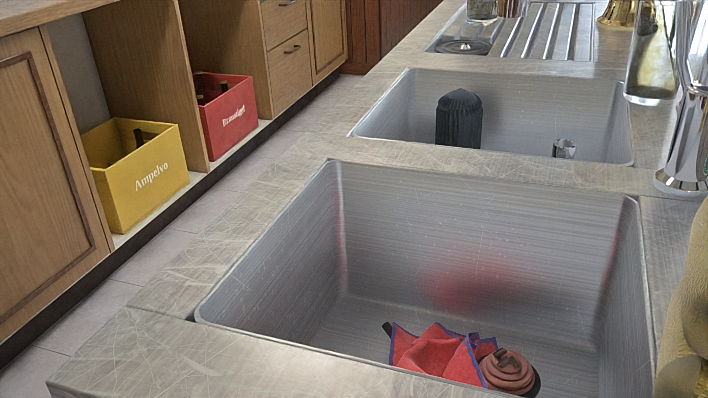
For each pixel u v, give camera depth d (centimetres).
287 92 292.3
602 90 83.2
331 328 68.7
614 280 58.5
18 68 147.5
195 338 40.5
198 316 42.6
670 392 30.3
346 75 373.8
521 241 61.0
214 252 49.6
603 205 55.9
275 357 38.6
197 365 38.3
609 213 56.1
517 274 63.3
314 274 64.8
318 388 36.1
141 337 40.9
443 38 108.5
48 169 160.6
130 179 197.0
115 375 37.9
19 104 149.2
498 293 65.4
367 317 70.1
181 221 226.6
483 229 61.9
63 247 169.4
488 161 62.0
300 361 38.2
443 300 68.7
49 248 164.7
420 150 65.1
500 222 60.8
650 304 41.6
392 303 71.7
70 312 182.1
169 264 48.4
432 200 62.4
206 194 244.6
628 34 101.9
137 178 200.2
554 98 86.1
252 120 269.3
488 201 60.0
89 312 181.7
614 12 104.8
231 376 37.3
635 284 46.5
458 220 62.5
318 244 64.7
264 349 39.3
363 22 354.8
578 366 61.9
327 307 70.4
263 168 263.3
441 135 78.2
